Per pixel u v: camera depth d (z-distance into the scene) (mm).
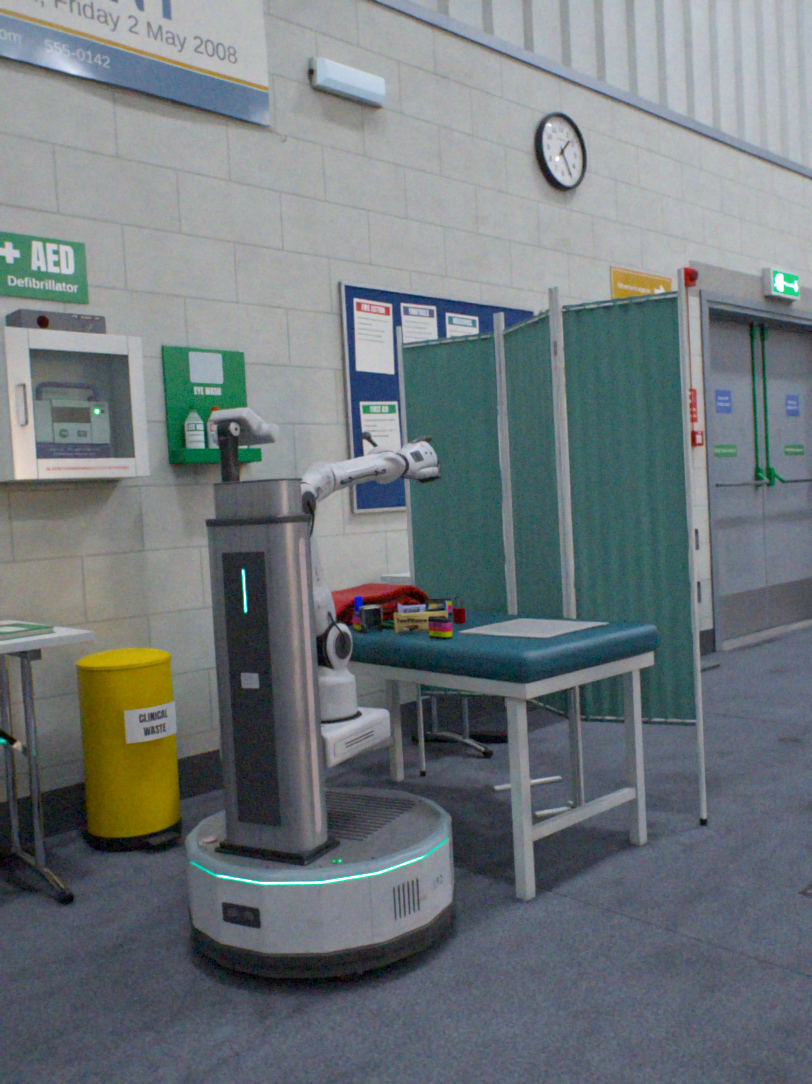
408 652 2669
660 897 2435
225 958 2107
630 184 5381
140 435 3150
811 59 6971
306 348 3872
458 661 2529
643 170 5467
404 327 4208
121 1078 1778
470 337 3447
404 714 4217
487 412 3441
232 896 2076
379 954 2058
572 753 3090
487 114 4596
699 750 2922
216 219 3595
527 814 2458
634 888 2498
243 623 2115
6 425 2895
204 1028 1934
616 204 5291
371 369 4080
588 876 2593
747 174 6260
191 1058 1830
